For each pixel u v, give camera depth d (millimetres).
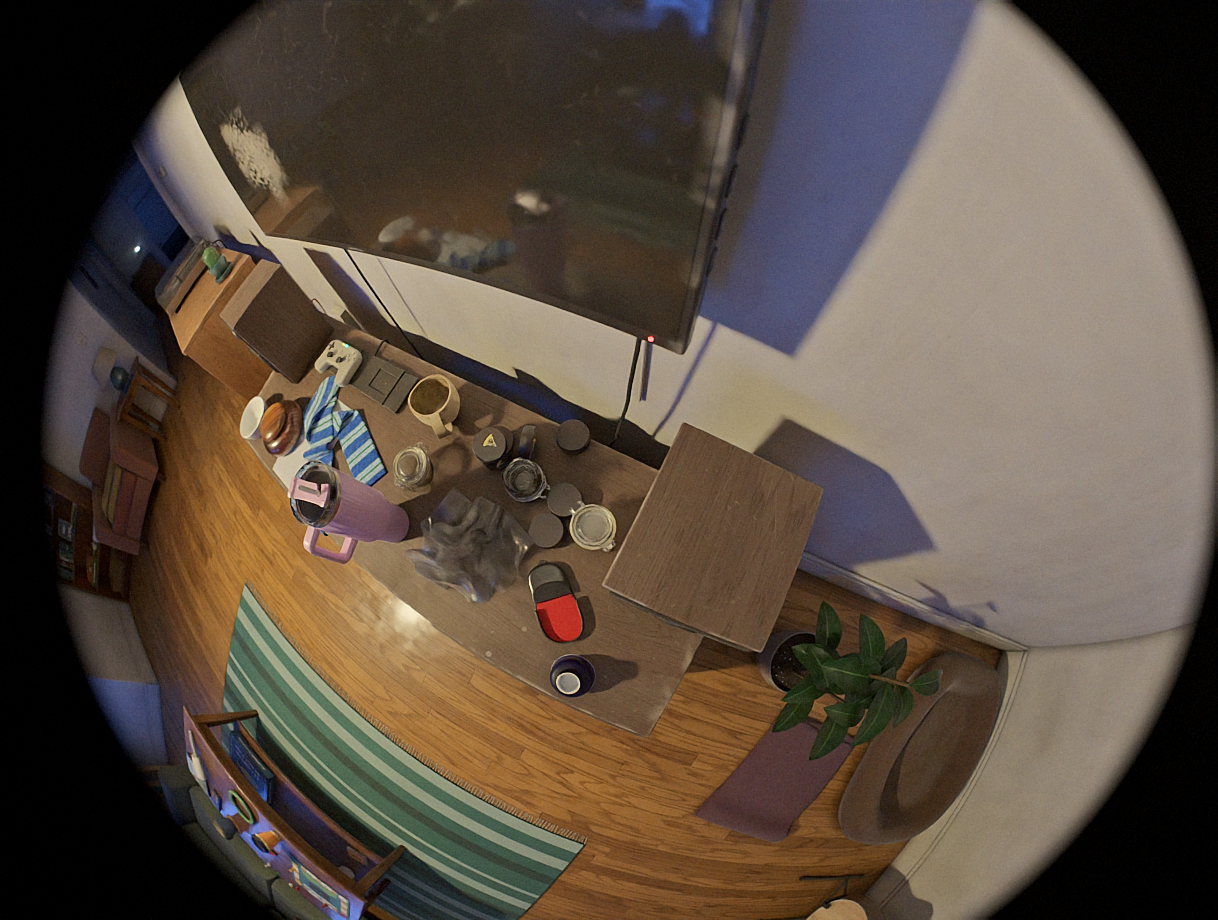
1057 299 132
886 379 332
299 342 682
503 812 796
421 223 276
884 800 721
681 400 585
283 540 1074
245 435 639
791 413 476
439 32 90
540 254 267
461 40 98
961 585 661
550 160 178
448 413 644
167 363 1421
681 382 539
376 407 710
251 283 507
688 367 498
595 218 213
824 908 448
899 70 89
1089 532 249
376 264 590
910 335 269
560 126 153
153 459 967
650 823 810
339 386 723
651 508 369
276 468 652
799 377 407
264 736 725
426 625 1026
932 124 109
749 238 278
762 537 361
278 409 625
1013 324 183
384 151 193
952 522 475
